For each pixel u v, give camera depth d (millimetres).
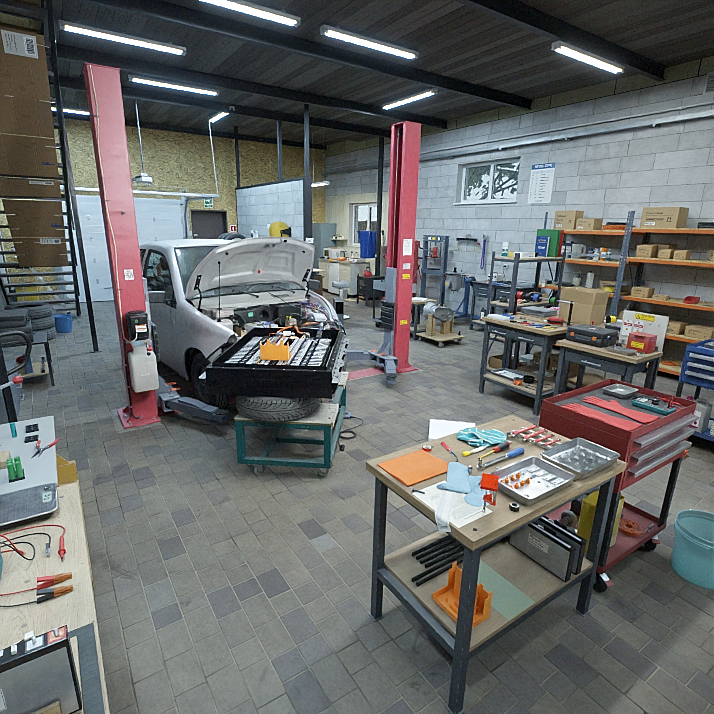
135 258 3783
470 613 1569
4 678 750
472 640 1663
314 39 4970
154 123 9900
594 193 6529
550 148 6983
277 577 2342
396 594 1917
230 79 6363
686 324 5552
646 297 5745
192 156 10540
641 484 3272
